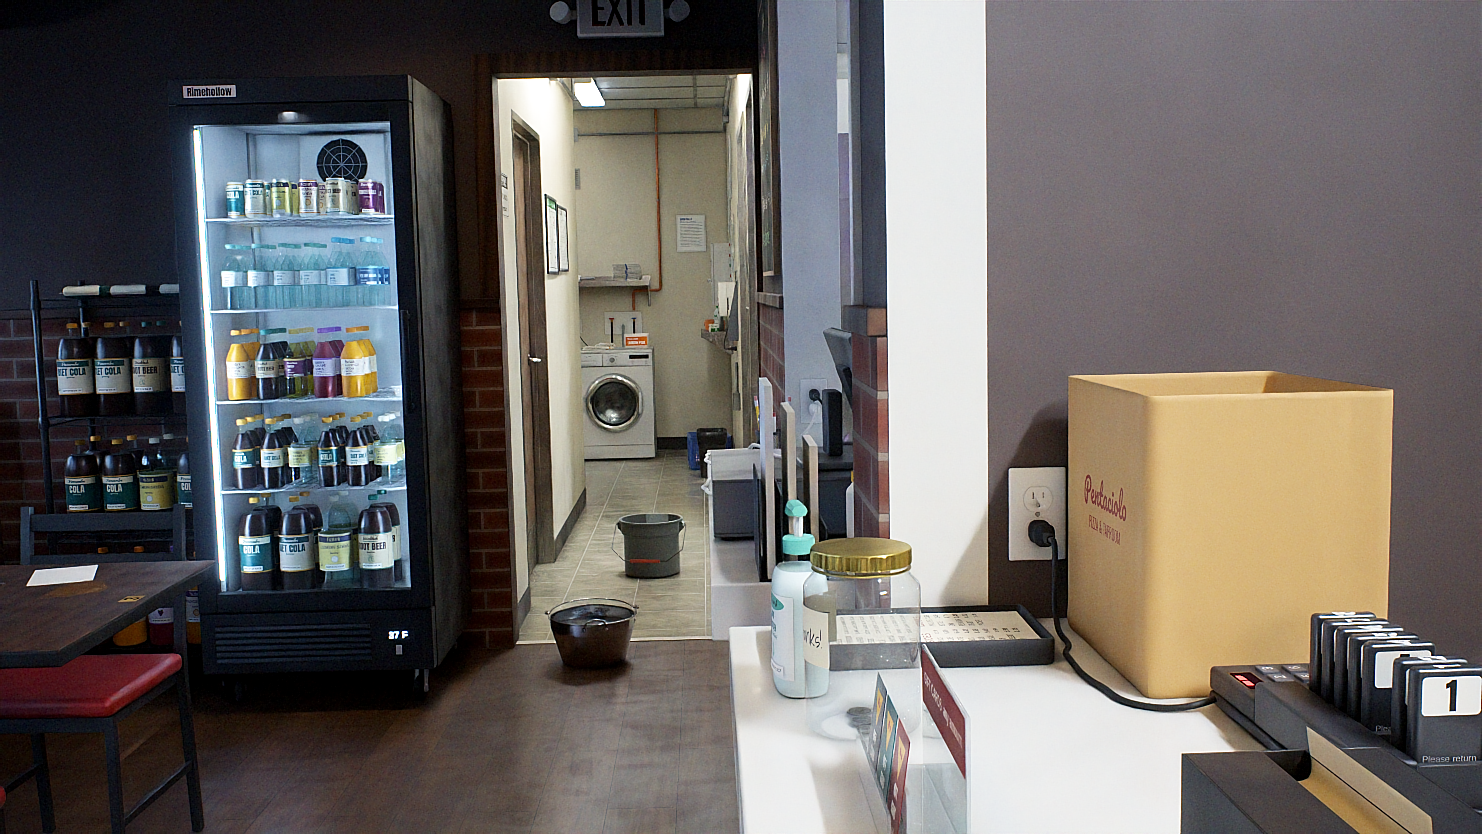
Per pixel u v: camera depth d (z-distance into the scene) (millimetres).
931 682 1112
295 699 4528
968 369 1654
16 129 4901
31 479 5010
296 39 4893
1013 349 1653
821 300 3526
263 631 4343
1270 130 1634
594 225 11034
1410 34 1627
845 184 3560
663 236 11055
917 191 1632
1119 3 1616
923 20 1612
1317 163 1639
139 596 2694
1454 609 1697
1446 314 1660
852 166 1879
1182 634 1344
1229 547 1337
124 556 3350
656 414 11194
